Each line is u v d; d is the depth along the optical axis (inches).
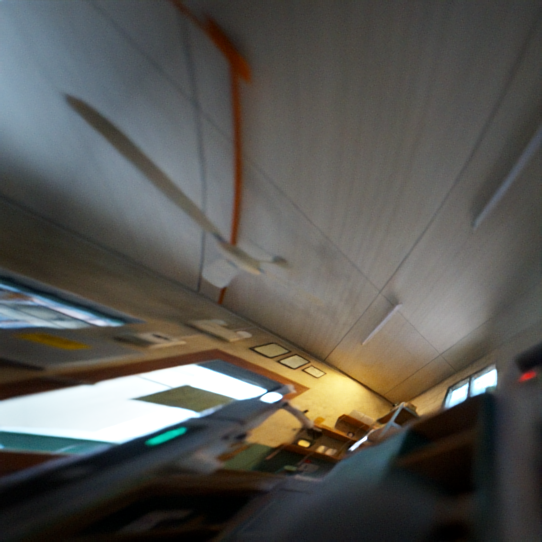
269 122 60.17
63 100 66.62
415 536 10.08
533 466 23.10
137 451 48.35
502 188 58.94
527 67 50.65
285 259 81.07
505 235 68.04
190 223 78.38
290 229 74.06
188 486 62.71
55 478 44.44
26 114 69.79
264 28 53.32
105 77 62.59
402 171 60.67
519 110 53.28
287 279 86.46
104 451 47.56
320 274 83.19
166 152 68.10
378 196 64.68
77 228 85.73
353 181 63.50
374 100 54.84
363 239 72.74
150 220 80.01
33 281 77.32
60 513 43.88
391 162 59.95
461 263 74.99
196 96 60.67
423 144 57.30
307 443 90.54
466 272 77.14
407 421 100.94
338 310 94.21
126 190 75.76
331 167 62.56
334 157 61.28
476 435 23.02
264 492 69.88
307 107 57.41
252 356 96.63
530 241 68.84
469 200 62.88
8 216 81.10
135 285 86.81
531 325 14.08
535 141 53.94
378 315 94.23
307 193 67.07
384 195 64.33
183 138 65.57
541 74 51.00
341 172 62.80
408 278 80.54
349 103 55.75
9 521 41.40
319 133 59.33
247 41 54.62
